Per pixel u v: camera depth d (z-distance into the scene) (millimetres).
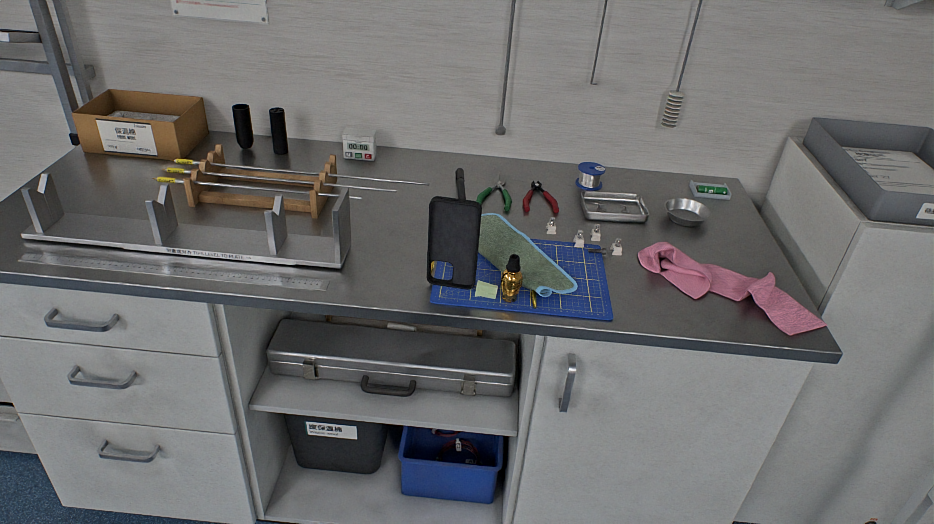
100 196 1250
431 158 1482
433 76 1417
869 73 1346
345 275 1091
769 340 1022
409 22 1355
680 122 1436
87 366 1202
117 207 1222
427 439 1676
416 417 1293
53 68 1378
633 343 1028
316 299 1033
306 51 1406
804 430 1392
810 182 1304
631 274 1149
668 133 1452
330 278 1082
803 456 1439
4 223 1153
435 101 1450
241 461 1338
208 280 1056
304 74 1436
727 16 1303
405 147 1519
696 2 1292
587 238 1239
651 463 1241
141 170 1346
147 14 1386
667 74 1377
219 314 1131
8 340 1178
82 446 1341
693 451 1213
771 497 1527
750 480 1248
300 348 1335
